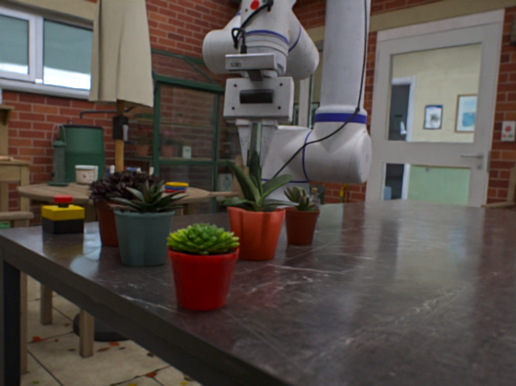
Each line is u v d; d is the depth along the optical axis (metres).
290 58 0.961
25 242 0.879
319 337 0.482
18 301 1.002
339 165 1.326
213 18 5.148
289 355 0.435
